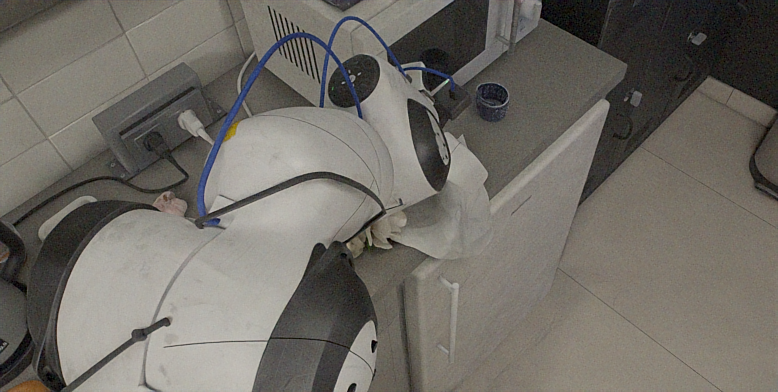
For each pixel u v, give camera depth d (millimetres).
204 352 324
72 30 1006
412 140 688
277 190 373
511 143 1112
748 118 2266
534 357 1802
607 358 1786
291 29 1053
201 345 324
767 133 2220
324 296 338
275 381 315
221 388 324
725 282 1897
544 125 1131
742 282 1893
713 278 1908
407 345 1388
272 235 375
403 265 982
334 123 437
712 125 2259
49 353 353
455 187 996
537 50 1248
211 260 347
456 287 1047
